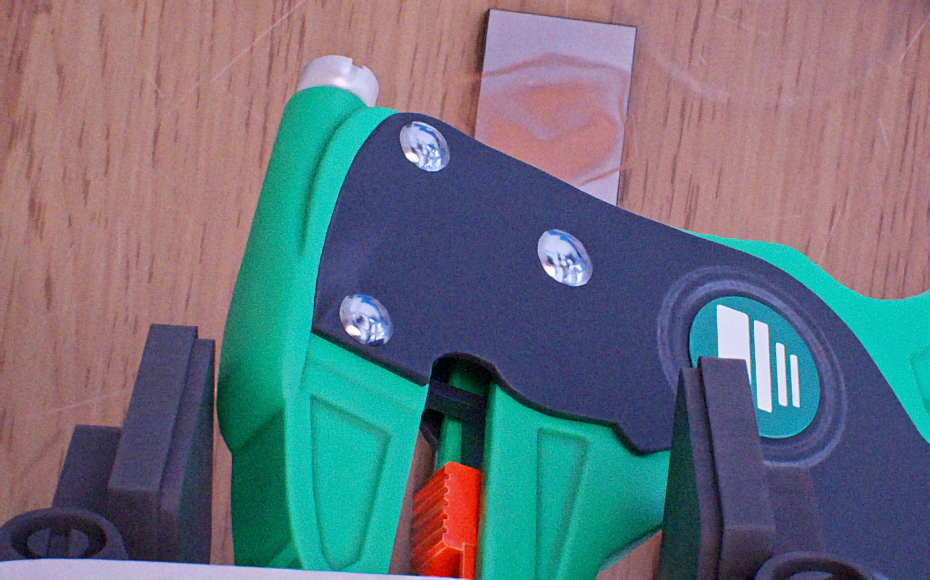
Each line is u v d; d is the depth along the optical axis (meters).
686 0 0.585
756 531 0.265
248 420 0.295
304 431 0.290
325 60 0.323
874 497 0.329
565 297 0.318
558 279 0.318
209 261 0.575
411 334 0.302
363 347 0.298
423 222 0.312
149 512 0.264
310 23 0.581
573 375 0.312
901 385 0.344
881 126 0.585
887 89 0.586
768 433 0.324
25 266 0.573
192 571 0.227
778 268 0.340
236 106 0.578
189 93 0.578
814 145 0.584
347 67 0.323
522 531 0.299
